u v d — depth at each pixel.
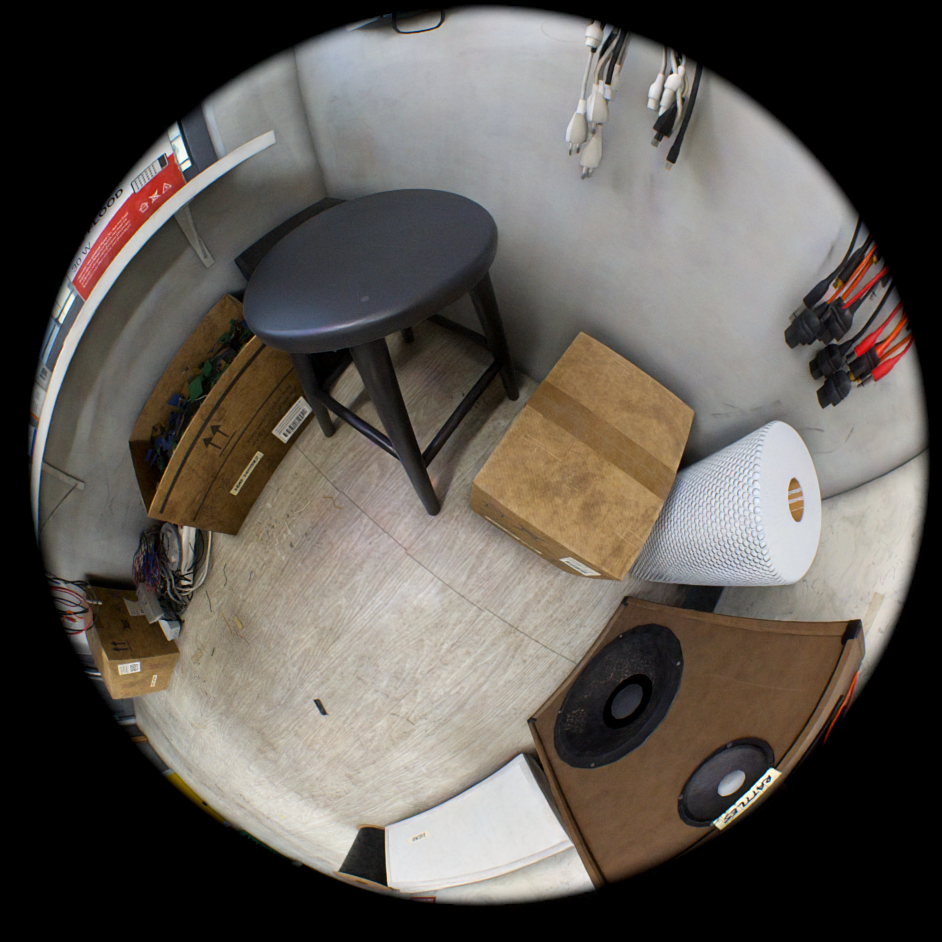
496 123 0.199
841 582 0.132
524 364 0.669
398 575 0.558
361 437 0.645
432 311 0.221
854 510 0.157
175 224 0.188
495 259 0.448
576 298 0.418
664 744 0.167
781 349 0.212
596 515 0.347
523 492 0.354
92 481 0.219
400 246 0.231
